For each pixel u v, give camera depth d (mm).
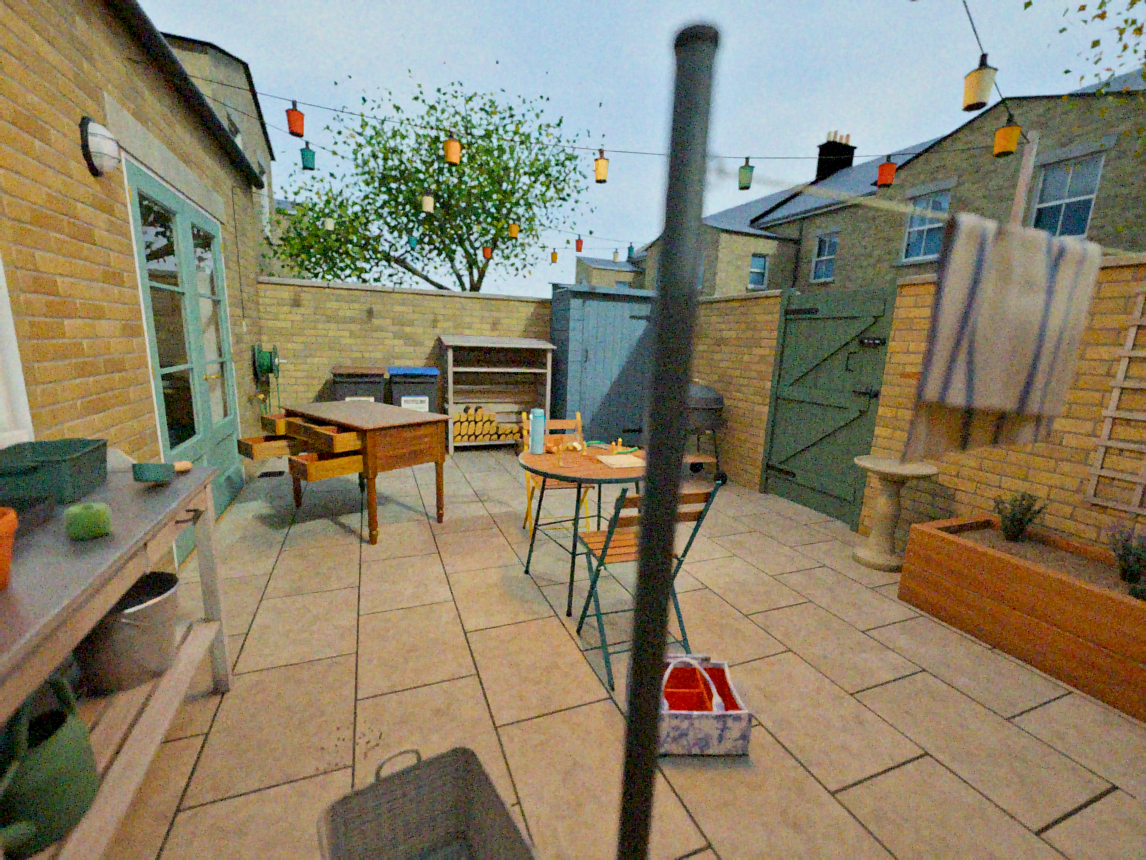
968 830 1430
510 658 2114
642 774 601
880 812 1476
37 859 974
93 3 2110
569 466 2446
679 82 456
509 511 3899
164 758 1560
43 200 1725
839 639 2349
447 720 1760
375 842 1209
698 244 484
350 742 1648
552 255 5243
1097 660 1997
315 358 5371
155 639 1460
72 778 1033
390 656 2095
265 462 5027
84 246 1961
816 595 2761
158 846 1297
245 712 1760
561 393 6005
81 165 1969
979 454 2954
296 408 3550
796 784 1558
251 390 4613
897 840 1393
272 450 3335
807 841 1379
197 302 3251
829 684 2029
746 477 4810
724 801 1490
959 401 704
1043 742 1771
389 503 3970
